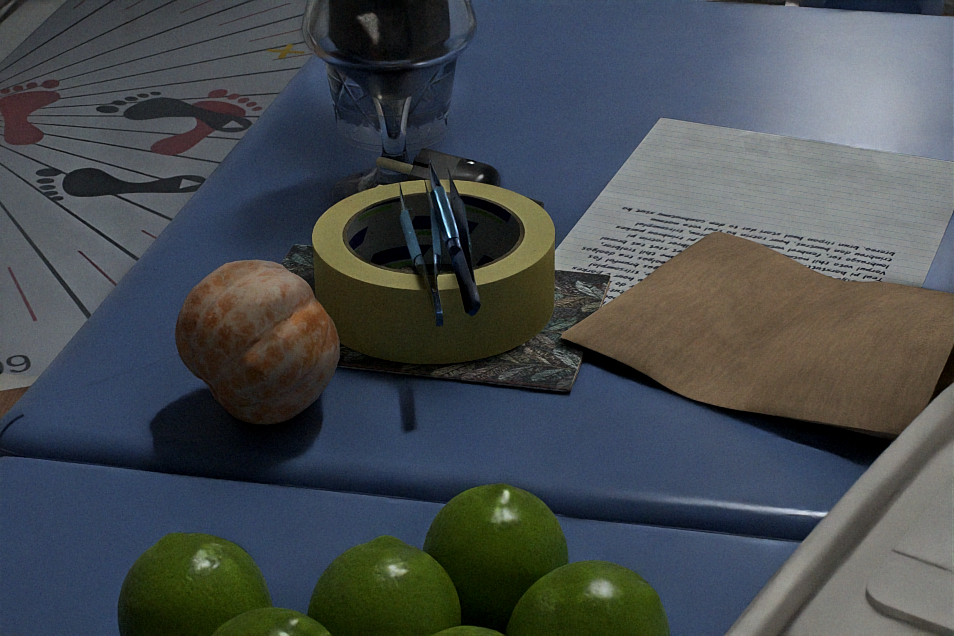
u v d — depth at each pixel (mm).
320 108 1077
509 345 836
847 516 406
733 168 1005
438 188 865
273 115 1070
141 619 618
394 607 612
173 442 781
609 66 1129
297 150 1027
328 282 836
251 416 766
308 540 722
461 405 804
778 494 747
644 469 762
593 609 608
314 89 1100
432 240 835
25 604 688
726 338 840
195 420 795
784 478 757
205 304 759
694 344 831
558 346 839
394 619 612
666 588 696
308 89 1101
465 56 1143
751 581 699
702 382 816
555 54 1145
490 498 650
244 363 751
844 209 962
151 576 621
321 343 766
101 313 878
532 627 614
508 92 1095
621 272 905
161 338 854
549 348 837
